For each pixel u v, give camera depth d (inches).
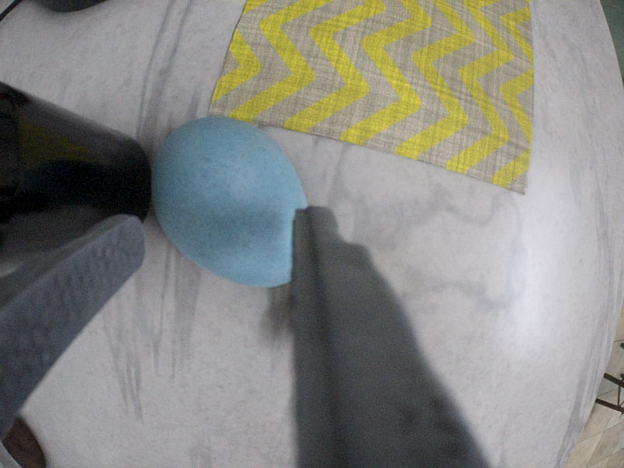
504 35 6.29
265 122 6.25
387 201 6.50
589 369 7.07
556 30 6.38
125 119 6.16
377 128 6.34
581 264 6.80
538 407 7.04
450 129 6.40
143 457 6.69
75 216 3.67
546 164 6.59
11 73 5.80
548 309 6.83
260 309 6.54
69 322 2.13
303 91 6.24
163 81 6.14
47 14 5.73
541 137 6.54
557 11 6.34
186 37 6.09
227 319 6.52
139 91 6.13
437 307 6.68
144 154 5.85
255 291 6.51
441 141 6.40
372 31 6.19
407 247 6.57
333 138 6.36
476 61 6.32
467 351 6.79
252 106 6.22
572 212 6.70
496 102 6.39
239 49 6.12
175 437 6.67
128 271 3.30
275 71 6.18
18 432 6.05
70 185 3.39
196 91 6.20
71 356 6.44
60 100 6.01
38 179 2.73
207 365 6.57
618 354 46.13
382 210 6.50
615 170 6.70
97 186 4.05
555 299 6.82
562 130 6.56
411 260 6.59
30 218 2.73
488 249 6.65
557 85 6.48
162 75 6.13
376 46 6.22
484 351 6.81
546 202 6.65
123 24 5.96
